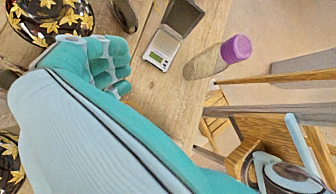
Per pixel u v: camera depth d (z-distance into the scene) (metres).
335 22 2.423
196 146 1.079
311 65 1.345
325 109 0.302
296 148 0.349
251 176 0.406
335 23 2.421
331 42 2.336
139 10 0.295
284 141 0.367
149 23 0.301
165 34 0.299
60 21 0.178
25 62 0.224
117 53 0.091
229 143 1.465
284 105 0.389
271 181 0.314
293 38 1.966
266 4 1.801
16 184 0.166
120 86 0.133
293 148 0.356
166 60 0.297
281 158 0.402
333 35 2.373
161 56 0.295
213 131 1.023
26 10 0.158
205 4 0.357
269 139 0.403
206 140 1.170
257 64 1.680
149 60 0.285
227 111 0.544
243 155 0.406
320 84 1.370
